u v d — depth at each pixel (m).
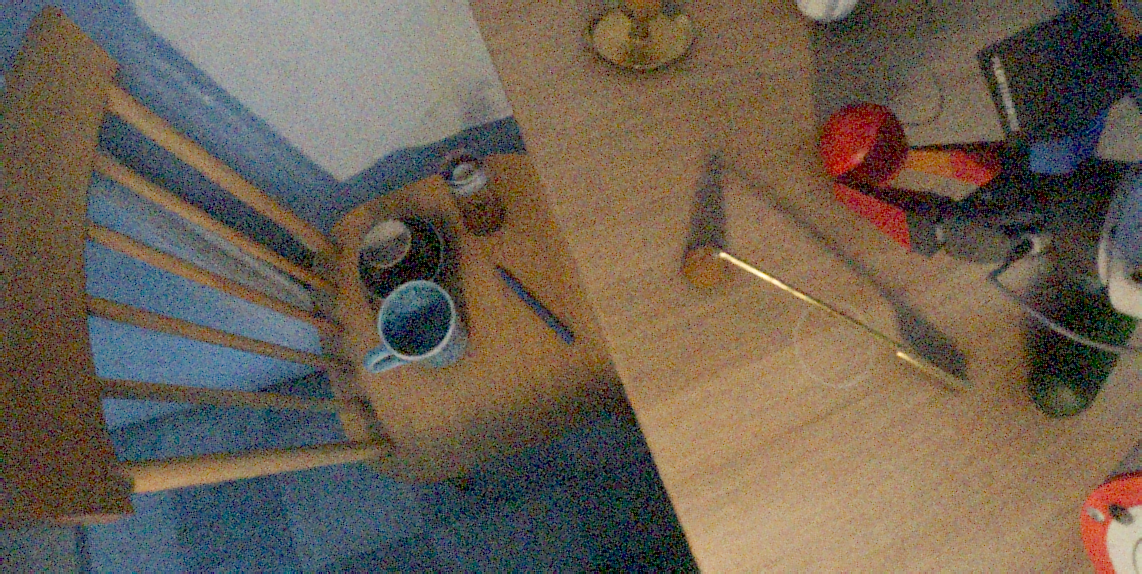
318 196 0.789
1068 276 0.346
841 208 0.360
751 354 0.329
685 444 0.312
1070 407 0.269
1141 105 0.951
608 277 0.343
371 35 0.562
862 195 0.299
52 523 0.193
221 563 0.942
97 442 0.238
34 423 0.203
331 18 0.515
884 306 0.338
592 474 1.014
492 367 0.619
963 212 0.227
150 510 0.968
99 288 0.517
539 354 0.624
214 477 0.316
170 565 0.935
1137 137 0.392
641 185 0.363
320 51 0.549
